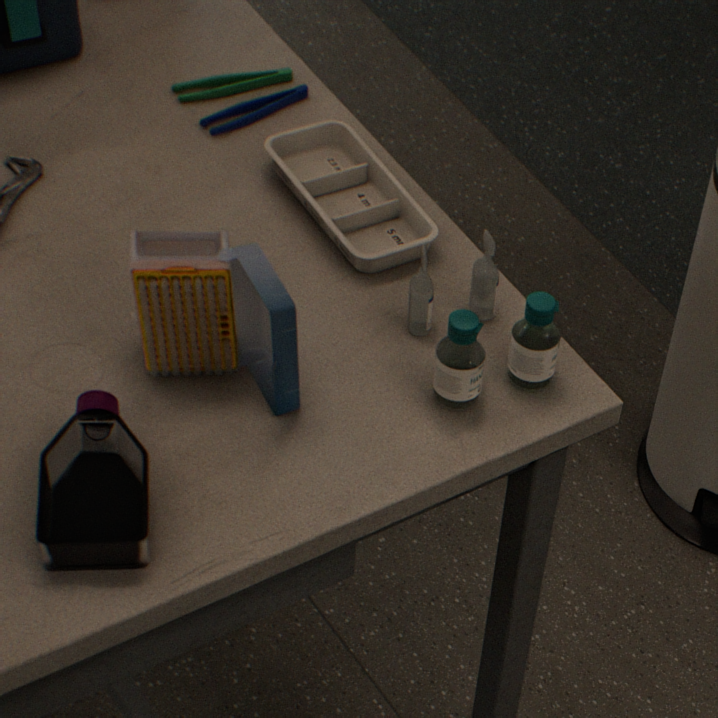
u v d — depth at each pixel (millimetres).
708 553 2484
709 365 2293
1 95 1644
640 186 3015
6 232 1526
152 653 1442
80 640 1266
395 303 1553
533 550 1677
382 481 1412
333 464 1415
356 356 1501
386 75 3097
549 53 3226
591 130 3096
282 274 1552
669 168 3062
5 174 1575
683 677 2330
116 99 1670
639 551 2465
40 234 1532
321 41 3128
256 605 1489
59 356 1442
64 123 1634
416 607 2333
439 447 1447
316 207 1574
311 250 1579
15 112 1632
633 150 3078
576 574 2417
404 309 1550
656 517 2513
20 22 1615
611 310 2792
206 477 1383
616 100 3167
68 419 1399
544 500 1618
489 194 2931
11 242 1519
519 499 1618
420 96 3075
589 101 3151
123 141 1632
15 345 1441
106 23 1743
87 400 1360
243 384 1456
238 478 1388
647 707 2288
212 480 1382
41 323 1463
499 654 1812
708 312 2244
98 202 1572
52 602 1281
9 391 1408
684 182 3043
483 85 3128
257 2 3170
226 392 1447
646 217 2962
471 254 1614
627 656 2338
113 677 1432
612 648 2342
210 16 1782
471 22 3247
